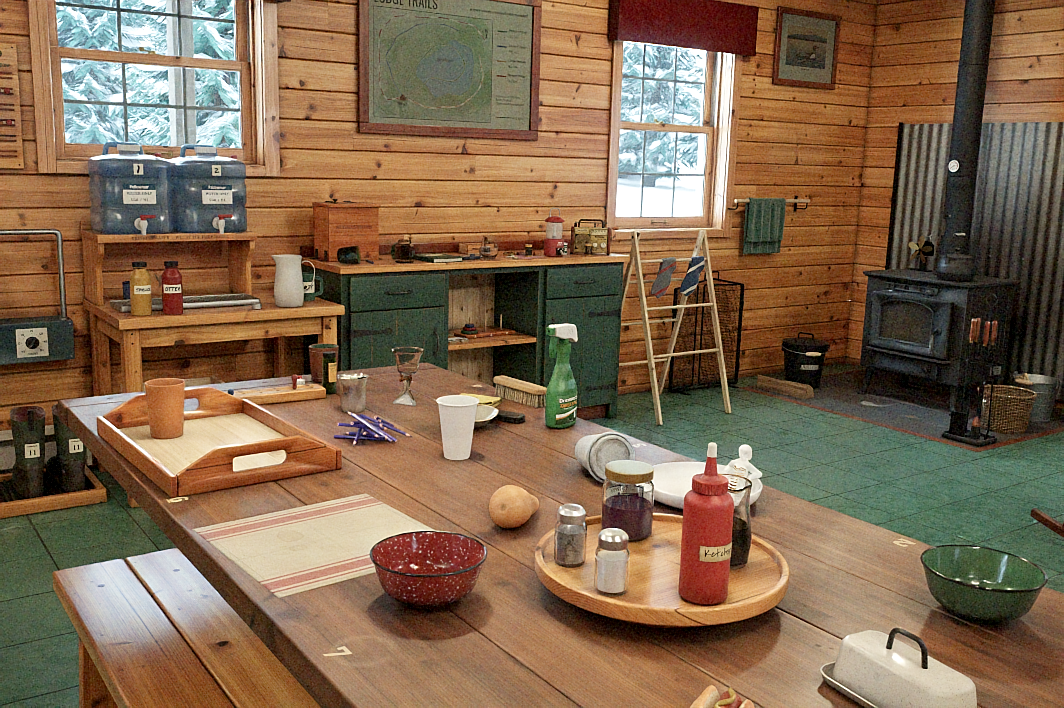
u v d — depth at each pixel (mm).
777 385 6023
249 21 4451
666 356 5286
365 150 4728
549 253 4978
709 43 5716
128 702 1630
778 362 6650
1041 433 5267
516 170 5226
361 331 4382
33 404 4088
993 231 6045
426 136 4896
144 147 4259
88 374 4189
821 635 1248
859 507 4043
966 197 5716
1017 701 1106
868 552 1523
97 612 1940
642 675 1138
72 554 3349
